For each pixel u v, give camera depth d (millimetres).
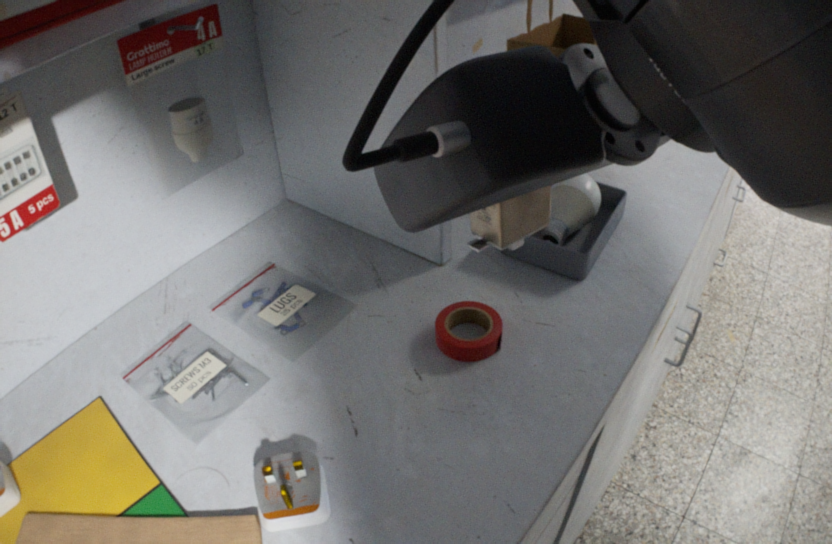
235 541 343
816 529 1100
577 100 210
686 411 1467
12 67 192
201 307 545
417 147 182
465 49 893
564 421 421
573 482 605
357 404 445
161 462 401
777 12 58
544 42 749
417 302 537
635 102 182
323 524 362
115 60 441
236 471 397
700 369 1583
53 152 425
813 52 58
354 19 466
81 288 502
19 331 451
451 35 847
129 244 535
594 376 454
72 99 420
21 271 436
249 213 661
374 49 472
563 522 729
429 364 475
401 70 163
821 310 1734
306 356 488
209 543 341
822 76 59
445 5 159
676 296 742
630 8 86
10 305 435
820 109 63
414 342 496
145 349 500
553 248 544
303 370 475
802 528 1111
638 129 236
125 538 338
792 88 65
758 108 73
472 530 355
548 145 197
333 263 591
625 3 86
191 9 483
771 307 1770
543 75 206
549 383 452
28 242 434
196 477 391
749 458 1312
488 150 191
